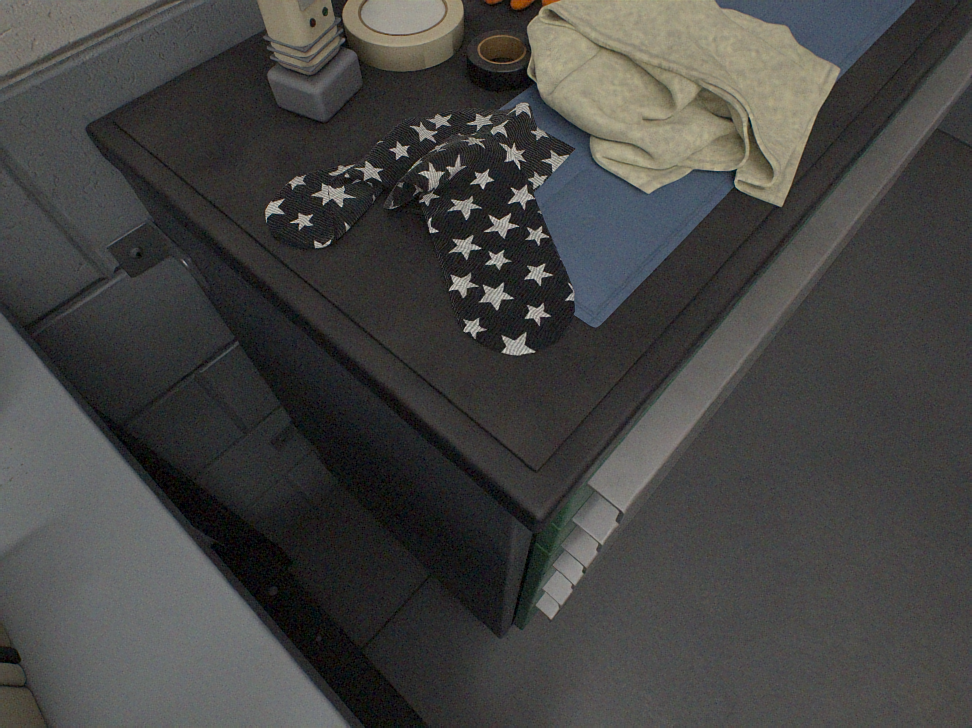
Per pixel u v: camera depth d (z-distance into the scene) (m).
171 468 0.800
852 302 1.595
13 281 0.548
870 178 0.520
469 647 1.177
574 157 0.463
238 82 0.515
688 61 0.453
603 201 0.439
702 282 0.402
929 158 1.874
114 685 0.353
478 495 0.407
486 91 0.507
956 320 1.563
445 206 0.427
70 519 0.404
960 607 1.208
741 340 0.436
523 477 0.338
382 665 1.162
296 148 0.472
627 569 1.250
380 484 0.751
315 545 1.279
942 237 1.709
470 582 0.783
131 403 0.743
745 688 1.138
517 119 0.457
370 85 0.512
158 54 0.528
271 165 0.462
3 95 0.460
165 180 0.461
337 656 0.972
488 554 0.539
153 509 0.407
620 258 0.411
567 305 0.388
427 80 0.515
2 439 0.434
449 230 0.420
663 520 1.302
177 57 0.541
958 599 1.216
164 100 0.503
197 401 0.833
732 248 0.417
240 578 1.035
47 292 0.578
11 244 0.528
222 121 0.489
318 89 0.460
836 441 1.393
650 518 1.304
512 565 0.514
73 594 0.379
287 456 1.110
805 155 0.464
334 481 1.332
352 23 0.516
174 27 0.524
